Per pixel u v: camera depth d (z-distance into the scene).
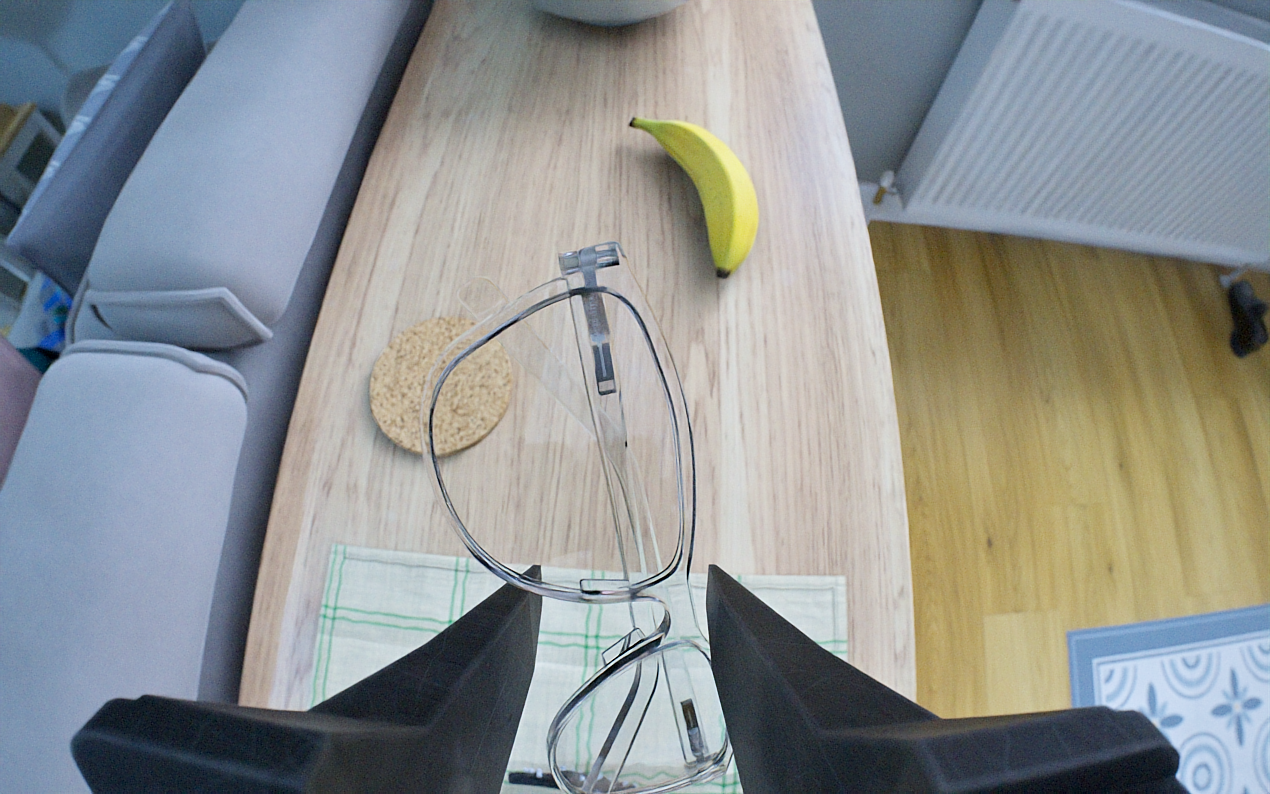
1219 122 0.824
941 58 0.979
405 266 0.435
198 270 0.342
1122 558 1.055
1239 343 1.224
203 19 0.944
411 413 0.380
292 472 0.371
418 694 0.070
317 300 0.484
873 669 0.313
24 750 0.213
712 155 0.424
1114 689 0.943
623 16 0.487
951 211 1.197
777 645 0.084
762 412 0.381
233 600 0.369
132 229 0.347
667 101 0.501
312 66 0.426
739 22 0.552
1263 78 0.721
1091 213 1.128
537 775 0.280
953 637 1.020
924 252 1.384
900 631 0.321
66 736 0.222
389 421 0.378
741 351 0.399
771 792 0.075
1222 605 0.987
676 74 0.516
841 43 0.986
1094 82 0.825
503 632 0.090
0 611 0.241
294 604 0.335
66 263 0.509
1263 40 0.671
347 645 0.324
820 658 0.079
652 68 0.521
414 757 0.059
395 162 0.481
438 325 0.407
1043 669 0.978
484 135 0.489
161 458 0.297
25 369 0.456
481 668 0.080
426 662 0.078
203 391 0.326
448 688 0.072
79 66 1.005
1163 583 1.023
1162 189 1.017
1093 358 1.254
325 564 0.346
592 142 0.481
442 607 0.334
